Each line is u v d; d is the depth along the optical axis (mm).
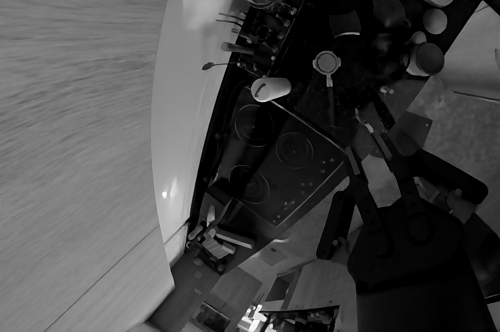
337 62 373
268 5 293
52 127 62
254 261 3171
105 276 202
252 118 650
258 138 682
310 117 549
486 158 647
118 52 79
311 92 505
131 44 84
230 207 1014
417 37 235
